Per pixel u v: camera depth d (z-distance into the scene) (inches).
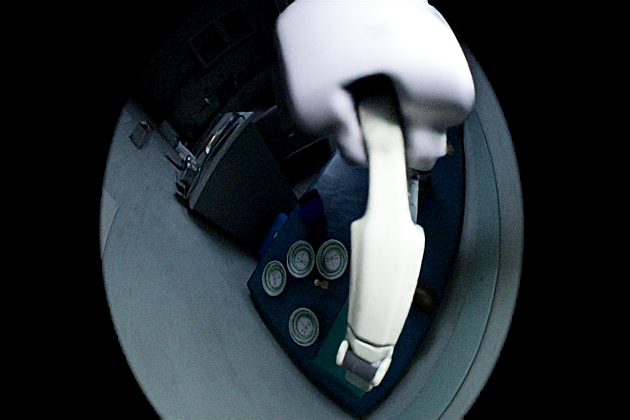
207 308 10.18
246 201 28.47
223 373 6.36
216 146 17.37
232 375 6.90
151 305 3.81
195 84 34.91
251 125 21.06
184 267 10.43
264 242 33.56
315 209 14.05
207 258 16.08
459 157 13.23
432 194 14.07
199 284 11.32
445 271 10.83
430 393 3.81
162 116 24.36
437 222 12.87
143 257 4.76
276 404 7.25
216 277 15.26
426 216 13.70
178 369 3.12
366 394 9.63
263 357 11.55
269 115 34.15
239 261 25.40
